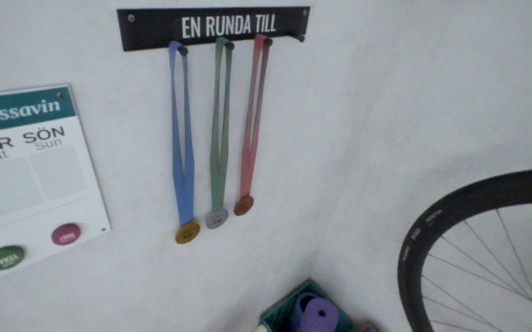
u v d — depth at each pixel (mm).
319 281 1463
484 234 800
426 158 857
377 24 709
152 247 621
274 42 534
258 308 1271
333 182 1054
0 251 402
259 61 536
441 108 783
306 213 1048
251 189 743
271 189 805
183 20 403
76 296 557
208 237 735
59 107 361
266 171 743
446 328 986
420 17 753
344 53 687
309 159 851
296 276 1371
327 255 1351
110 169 460
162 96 450
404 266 705
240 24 463
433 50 754
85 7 331
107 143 434
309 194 978
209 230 722
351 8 618
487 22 656
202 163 583
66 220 449
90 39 350
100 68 374
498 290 820
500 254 786
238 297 1064
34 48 322
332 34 624
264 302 1279
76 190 433
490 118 707
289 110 670
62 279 515
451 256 892
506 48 646
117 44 372
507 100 672
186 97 441
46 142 372
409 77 821
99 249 532
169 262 687
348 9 614
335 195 1134
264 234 924
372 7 661
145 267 641
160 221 595
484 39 669
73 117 377
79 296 562
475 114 728
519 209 721
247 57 514
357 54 723
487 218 782
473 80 709
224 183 626
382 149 960
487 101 701
